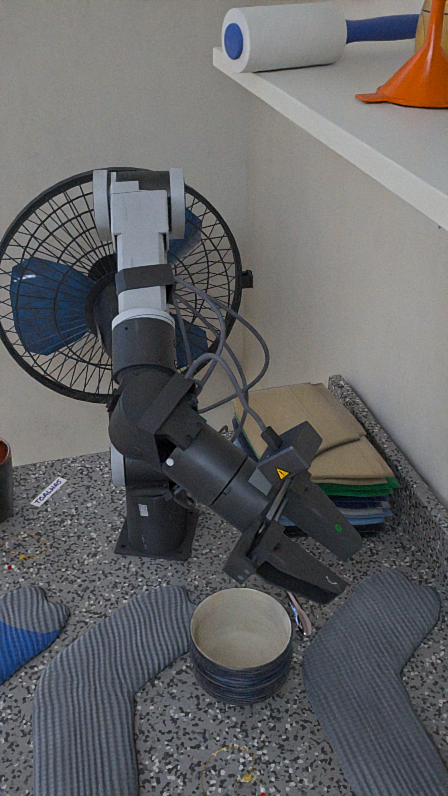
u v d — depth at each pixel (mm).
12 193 1368
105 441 1713
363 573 898
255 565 615
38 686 762
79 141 1352
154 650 794
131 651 791
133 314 687
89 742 707
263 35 652
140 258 725
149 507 877
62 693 750
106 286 1254
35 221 1406
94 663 779
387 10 874
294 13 665
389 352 995
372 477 905
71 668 774
